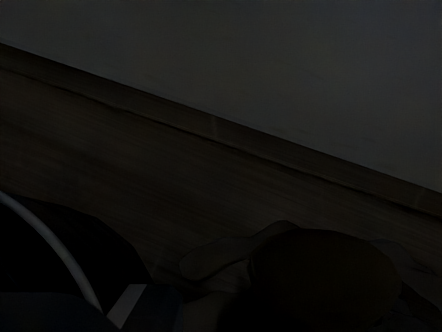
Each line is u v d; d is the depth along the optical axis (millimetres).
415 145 234
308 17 240
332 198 237
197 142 239
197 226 236
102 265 147
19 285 112
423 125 235
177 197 237
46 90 242
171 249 235
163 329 93
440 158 234
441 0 240
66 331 52
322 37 239
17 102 241
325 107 236
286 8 240
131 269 185
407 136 235
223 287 233
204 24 240
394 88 237
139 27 240
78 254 131
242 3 240
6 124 241
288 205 237
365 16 240
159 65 238
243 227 236
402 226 236
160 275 234
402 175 233
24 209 116
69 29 240
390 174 233
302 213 236
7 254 117
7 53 240
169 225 236
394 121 235
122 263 176
